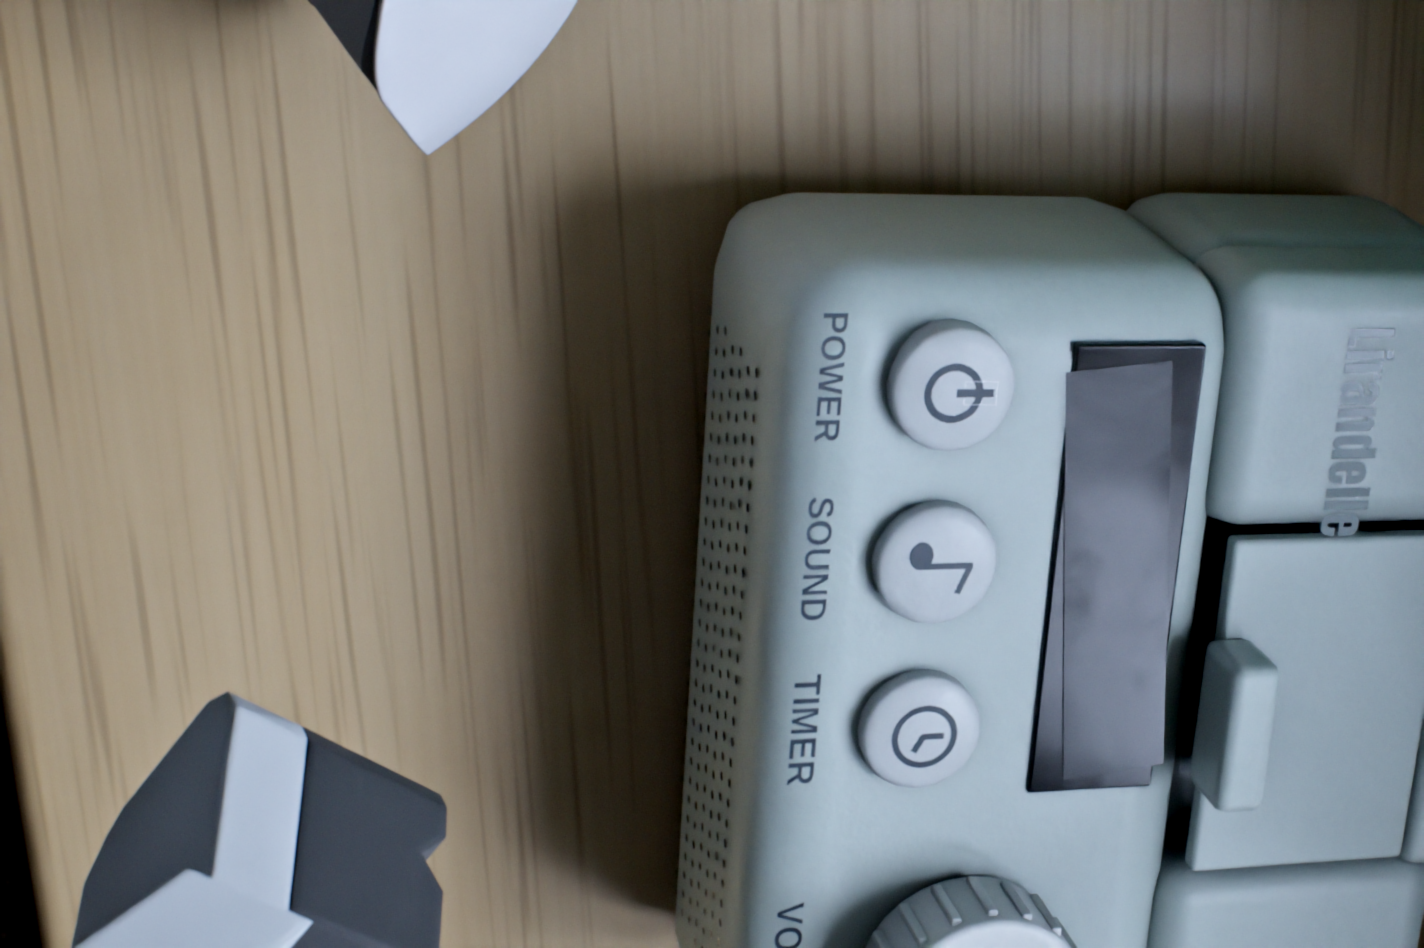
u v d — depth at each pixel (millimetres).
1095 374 395
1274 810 435
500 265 422
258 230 408
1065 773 419
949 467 394
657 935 475
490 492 435
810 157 431
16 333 402
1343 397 411
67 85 392
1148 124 448
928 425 387
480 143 414
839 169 434
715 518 422
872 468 391
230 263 408
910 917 413
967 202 422
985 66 435
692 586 452
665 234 428
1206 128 451
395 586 436
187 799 160
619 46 415
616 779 461
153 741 433
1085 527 404
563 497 439
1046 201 427
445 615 440
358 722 443
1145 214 437
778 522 395
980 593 400
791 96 427
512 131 415
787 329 386
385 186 412
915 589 396
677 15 416
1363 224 435
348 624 436
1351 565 422
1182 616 419
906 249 394
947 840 418
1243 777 417
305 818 159
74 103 393
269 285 412
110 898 163
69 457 412
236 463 420
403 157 411
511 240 421
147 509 418
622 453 440
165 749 434
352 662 438
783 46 423
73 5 388
